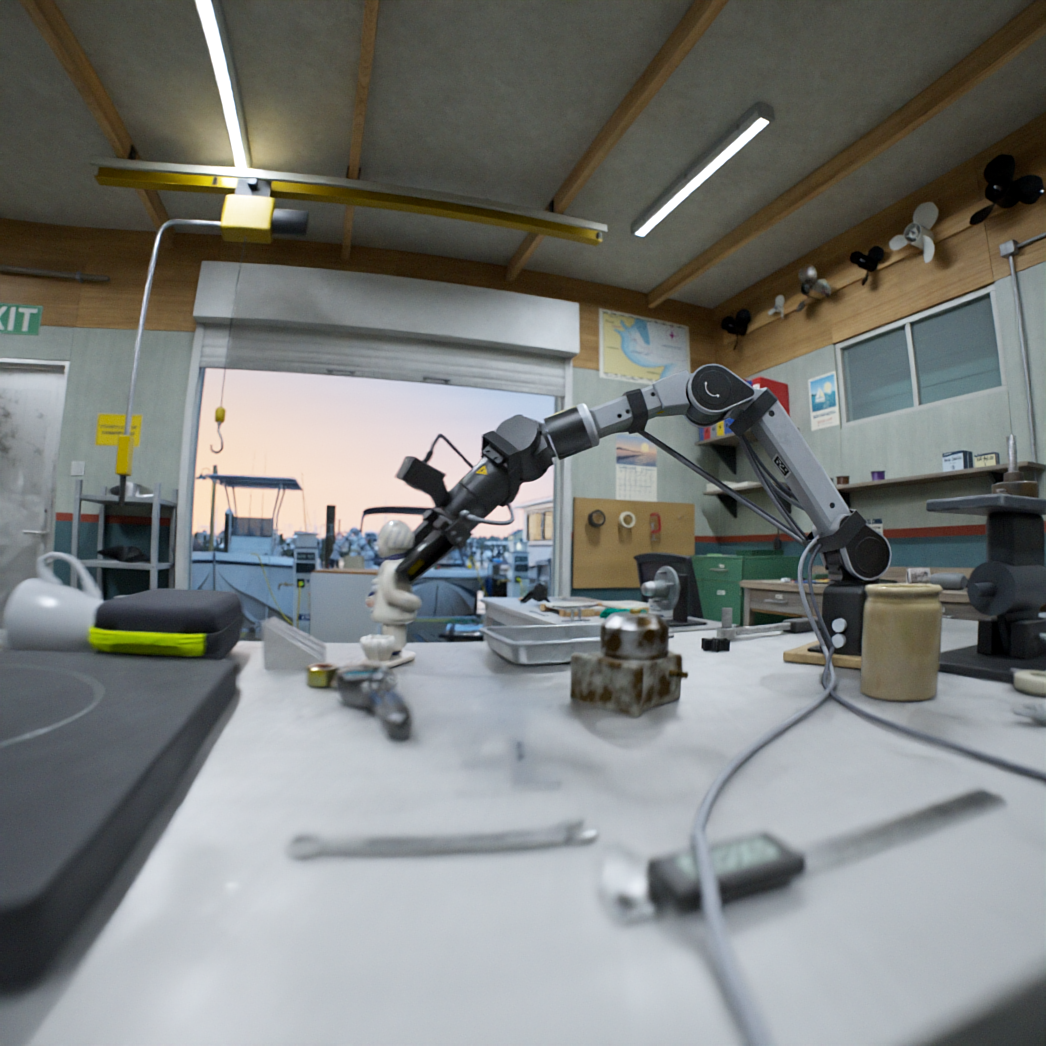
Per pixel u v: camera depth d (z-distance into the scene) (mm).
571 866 224
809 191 2591
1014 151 2074
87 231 2943
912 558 2667
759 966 150
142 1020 122
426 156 2638
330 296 3280
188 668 430
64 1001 126
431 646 799
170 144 2331
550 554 10687
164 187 2345
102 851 165
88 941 146
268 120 2257
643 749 380
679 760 356
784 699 498
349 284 3322
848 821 245
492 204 2806
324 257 3467
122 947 145
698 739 398
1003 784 262
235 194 2417
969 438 2355
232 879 190
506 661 705
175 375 3125
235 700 451
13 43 1762
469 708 484
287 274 3196
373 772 325
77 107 2046
